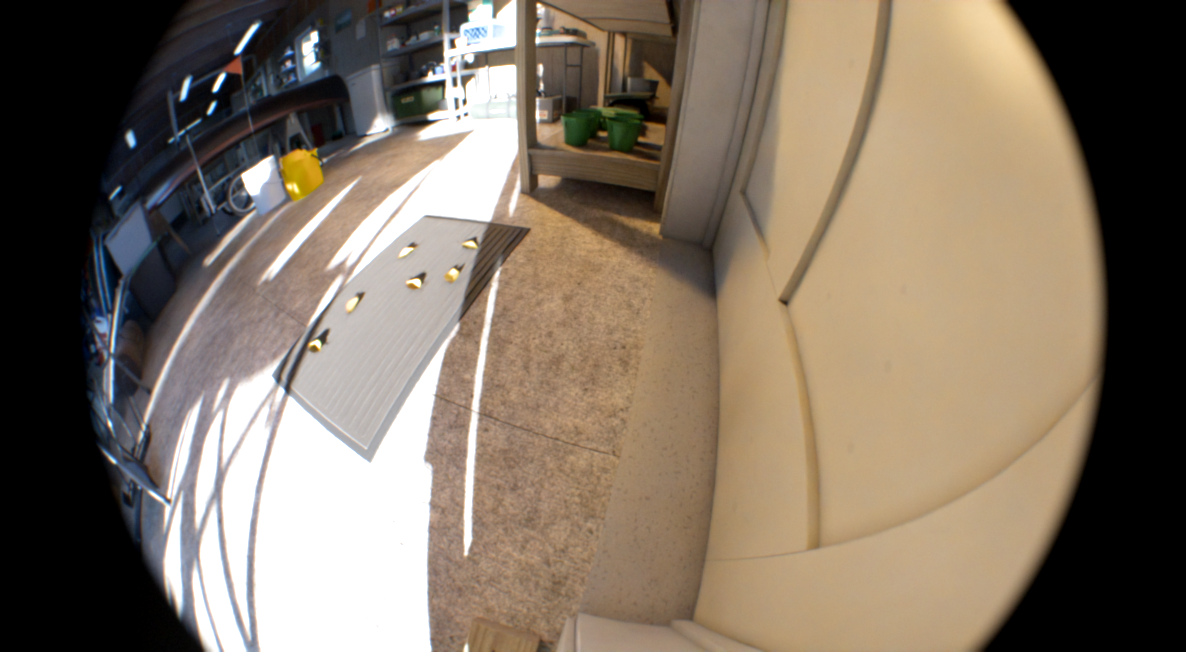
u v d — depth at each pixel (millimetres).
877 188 171
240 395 374
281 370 448
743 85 520
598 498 389
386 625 192
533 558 318
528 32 664
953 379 81
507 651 193
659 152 993
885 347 153
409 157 1545
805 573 132
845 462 163
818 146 260
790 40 316
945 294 97
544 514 367
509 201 1026
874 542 88
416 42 1727
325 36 1814
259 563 152
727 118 596
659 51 1921
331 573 218
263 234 948
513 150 1514
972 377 66
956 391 76
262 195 1104
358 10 1633
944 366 91
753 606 163
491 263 747
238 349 460
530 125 911
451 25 1943
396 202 1050
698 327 632
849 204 219
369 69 1861
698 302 688
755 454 305
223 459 248
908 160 125
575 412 489
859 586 77
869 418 153
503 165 1321
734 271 583
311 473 328
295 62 2028
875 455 133
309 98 1764
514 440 446
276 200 1234
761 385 348
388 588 239
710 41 473
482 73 2340
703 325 637
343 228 913
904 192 136
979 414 54
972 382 65
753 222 511
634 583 294
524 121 874
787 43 331
